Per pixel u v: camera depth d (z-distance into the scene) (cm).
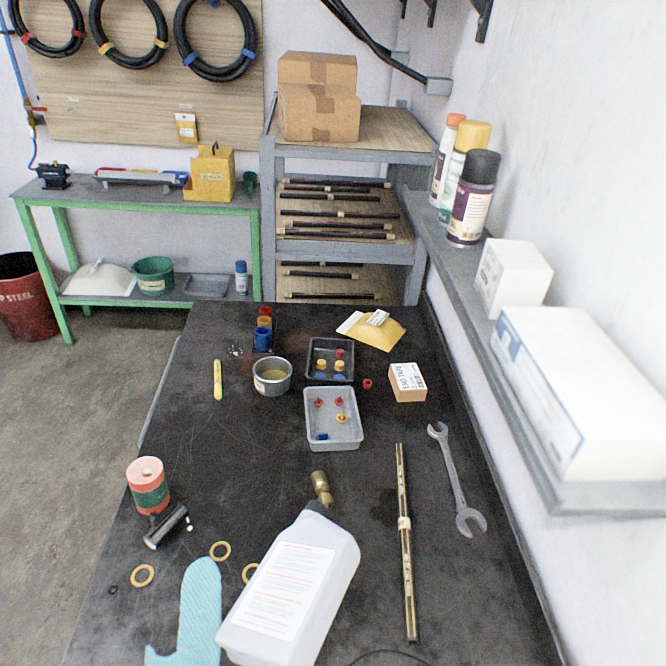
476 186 80.3
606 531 56.9
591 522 59.8
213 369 116.7
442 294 129.9
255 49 197.5
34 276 238.0
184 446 96.8
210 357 120.3
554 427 46.8
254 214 216.6
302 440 100.3
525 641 71.5
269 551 74.7
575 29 66.4
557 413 46.4
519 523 82.1
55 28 196.8
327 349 125.3
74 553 165.7
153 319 282.0
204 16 196.7
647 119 52.0
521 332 54.7
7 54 203.3
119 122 220.2
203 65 198.9
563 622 68.1
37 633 145.0
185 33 195.0
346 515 86.6
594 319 60.4
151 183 218.8
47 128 222.1
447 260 82.9
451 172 89.5
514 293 65.6
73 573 160.2
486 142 85.3
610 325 57.2
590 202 61.9
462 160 86.8
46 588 155.7
